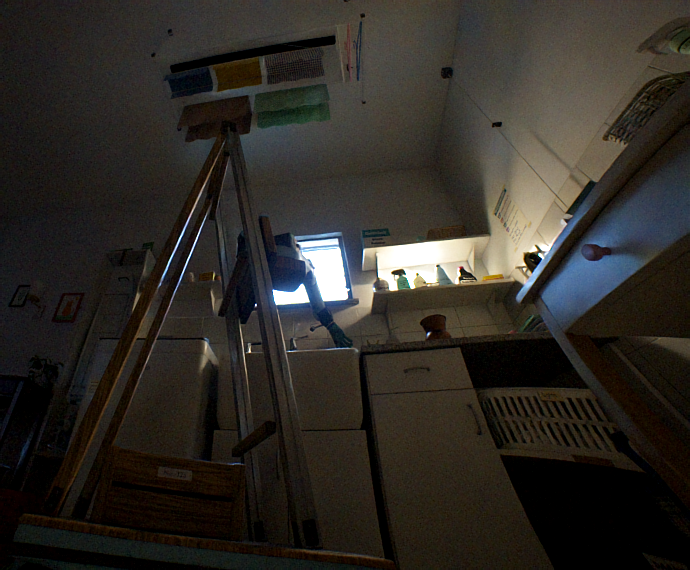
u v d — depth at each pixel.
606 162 1.180
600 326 0.692
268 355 0.972
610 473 1.080
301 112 2.081
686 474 0.568
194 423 1.336
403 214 2.616
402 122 2.642
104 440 1.094
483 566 0.926
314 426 1.304
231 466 0.807
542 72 1.432
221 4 2.191
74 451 0.725
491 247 2.038
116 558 0.579
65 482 0.681
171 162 3.157
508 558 0.927
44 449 1.889
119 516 0.701
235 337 1.437
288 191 3.107
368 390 1.349
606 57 1.154
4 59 2.566
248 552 0.614
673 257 0.530
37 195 3.611
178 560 0.593
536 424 1.149
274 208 3.003
